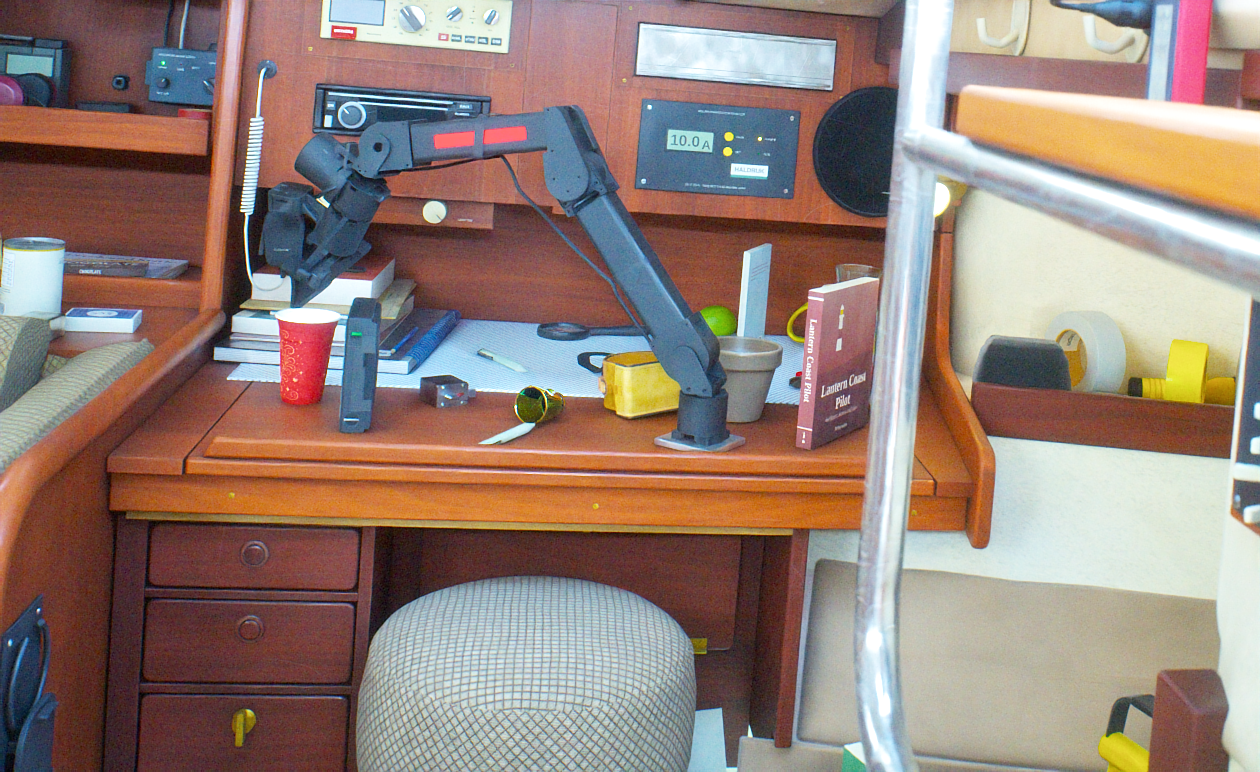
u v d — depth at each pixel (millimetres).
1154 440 1888
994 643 1777
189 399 1750
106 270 2165
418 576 1818
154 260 2331
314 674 1601
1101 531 1847
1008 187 731
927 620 1791
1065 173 666
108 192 2366
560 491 1623
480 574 1818
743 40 2161
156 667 1564
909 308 962
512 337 2268
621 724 1486
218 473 1530
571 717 1457
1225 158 494
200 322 1888
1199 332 2123
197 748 1576
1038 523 1853
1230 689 933
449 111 2083
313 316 1834
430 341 2088
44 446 1317
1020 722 1734
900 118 967
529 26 2118
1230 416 1882
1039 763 1717
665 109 2153
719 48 2154
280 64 2038
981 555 1836
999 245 2175
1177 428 1886
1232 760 912
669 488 1636
